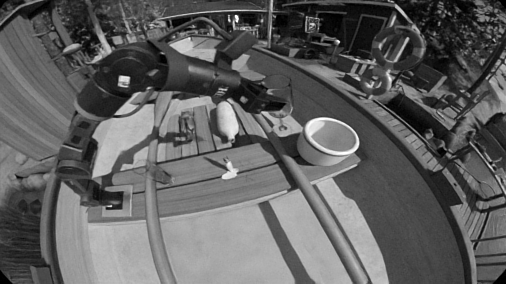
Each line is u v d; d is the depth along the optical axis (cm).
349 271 21.7
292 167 46.9
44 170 110.1
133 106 88.7
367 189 51.7
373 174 51.6
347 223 43.0
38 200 81.1
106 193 32.9
